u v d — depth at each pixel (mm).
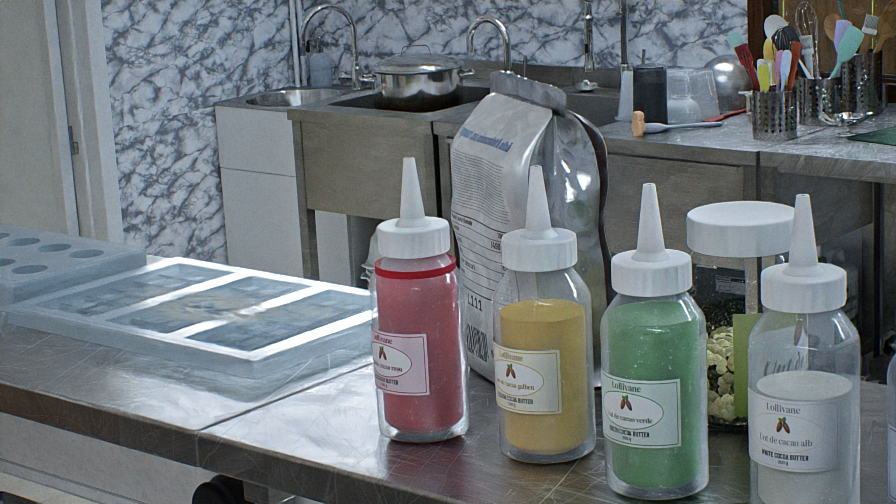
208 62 6544
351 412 1157
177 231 6526
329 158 5916
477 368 1213
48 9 6167
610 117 5853
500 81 1208
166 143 6439
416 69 5868
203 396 1205
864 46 5233
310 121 5912
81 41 6151
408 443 1095
